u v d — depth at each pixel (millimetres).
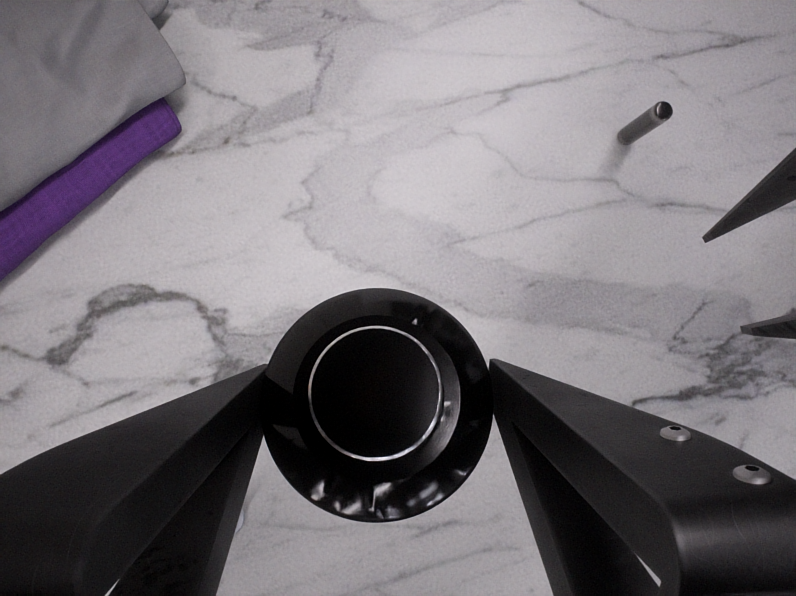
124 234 301
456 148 322
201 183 307
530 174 325
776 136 342
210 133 309
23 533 68
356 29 321
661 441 90
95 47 280
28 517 70
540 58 330
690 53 340
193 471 97
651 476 79
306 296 308
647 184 331
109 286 299
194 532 109
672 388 325
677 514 71
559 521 111
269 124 312
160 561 105
